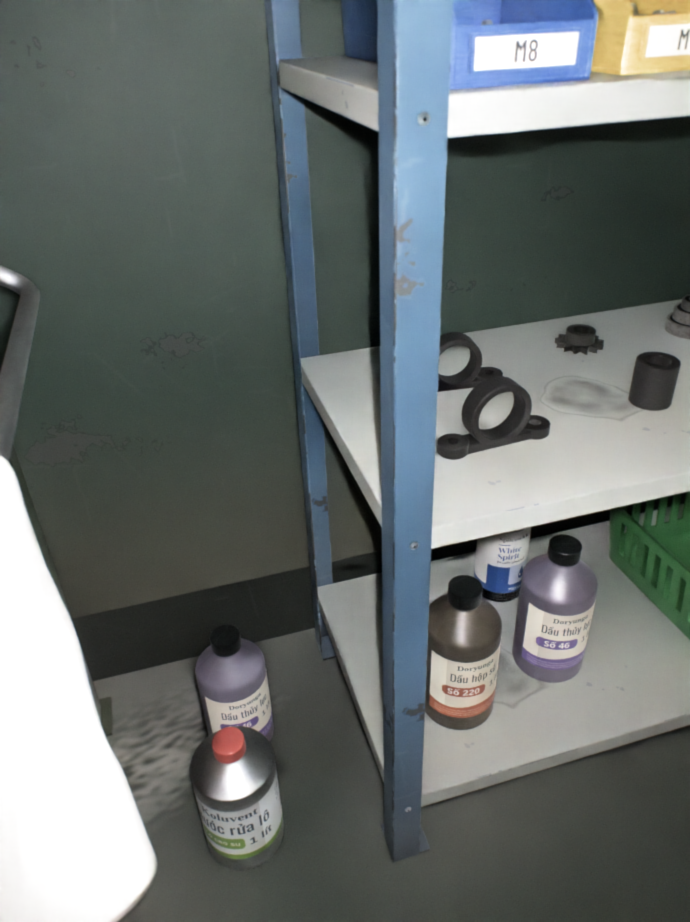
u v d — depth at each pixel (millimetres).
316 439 1004
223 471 1021
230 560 1108
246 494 1053
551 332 970
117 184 792
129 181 794
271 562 1133
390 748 788
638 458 706
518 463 706
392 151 453
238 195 834
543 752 885
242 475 1034
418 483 591
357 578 1160
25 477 940
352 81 530
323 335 956
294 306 860
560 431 754
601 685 966
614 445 728
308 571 1164
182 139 787
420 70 427
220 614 1158
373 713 941
